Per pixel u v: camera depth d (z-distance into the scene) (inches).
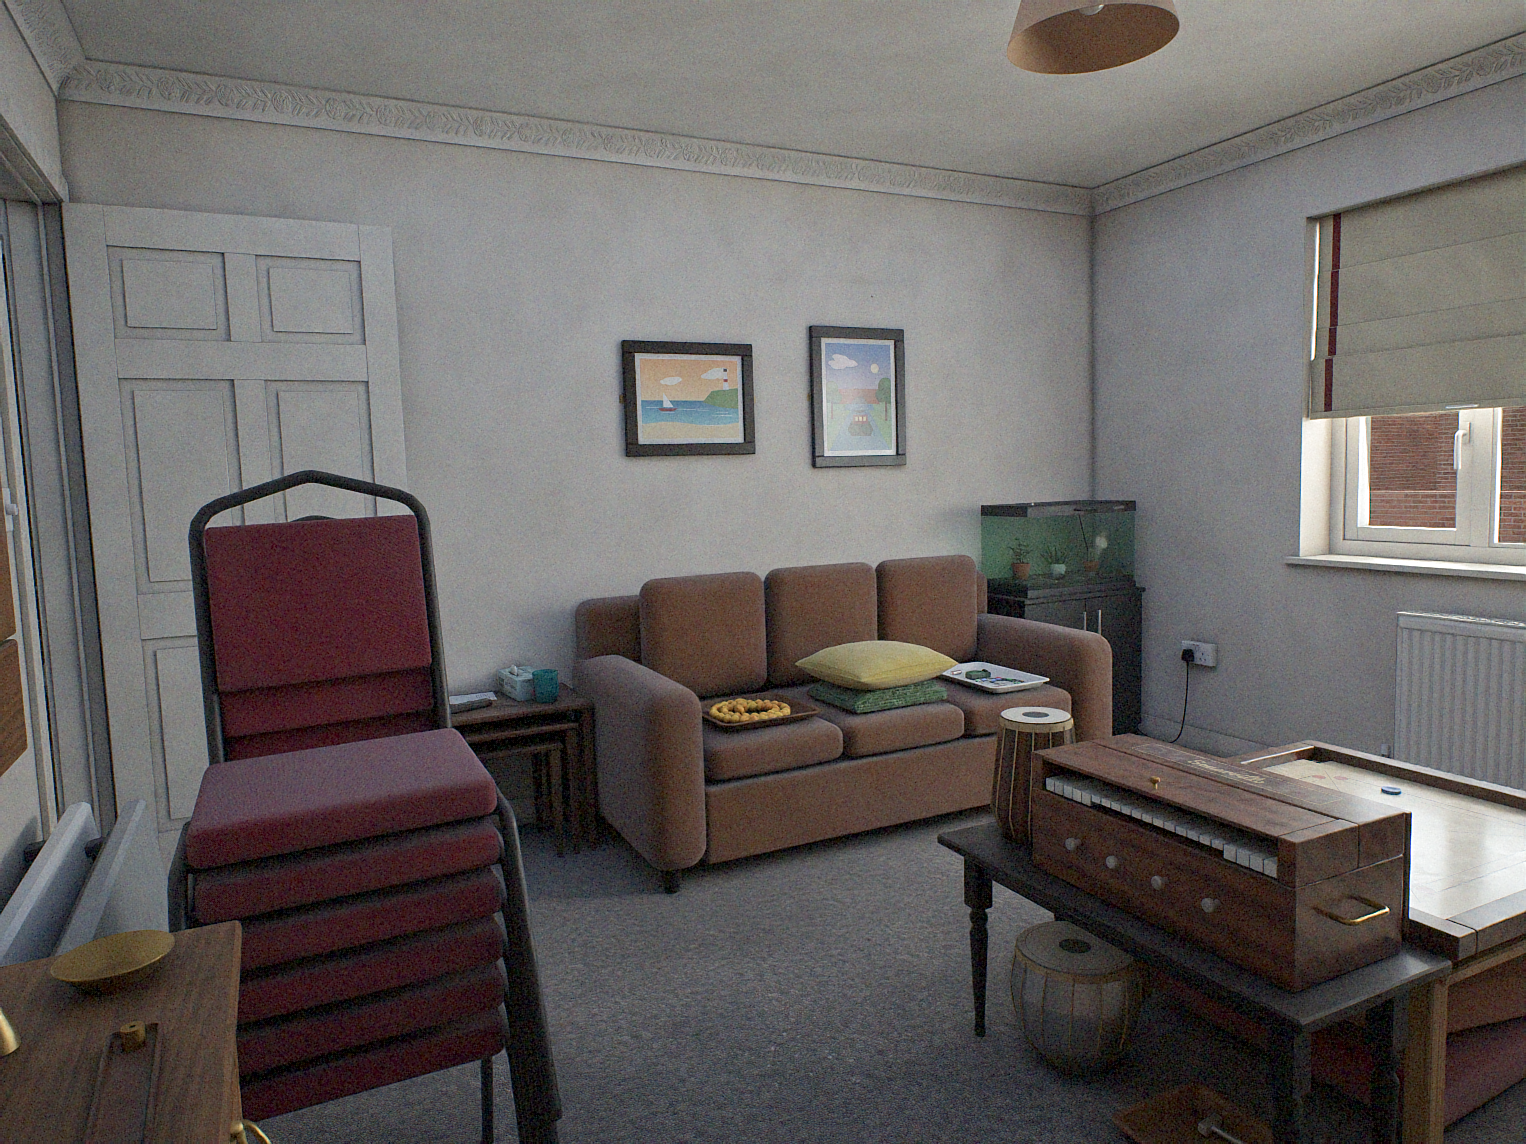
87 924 57.47
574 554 141.54
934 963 97.50
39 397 109.54
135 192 115.60
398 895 51.53
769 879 118.85
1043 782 75.72
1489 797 88.10
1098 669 139.62
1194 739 166.37
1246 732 157.94
